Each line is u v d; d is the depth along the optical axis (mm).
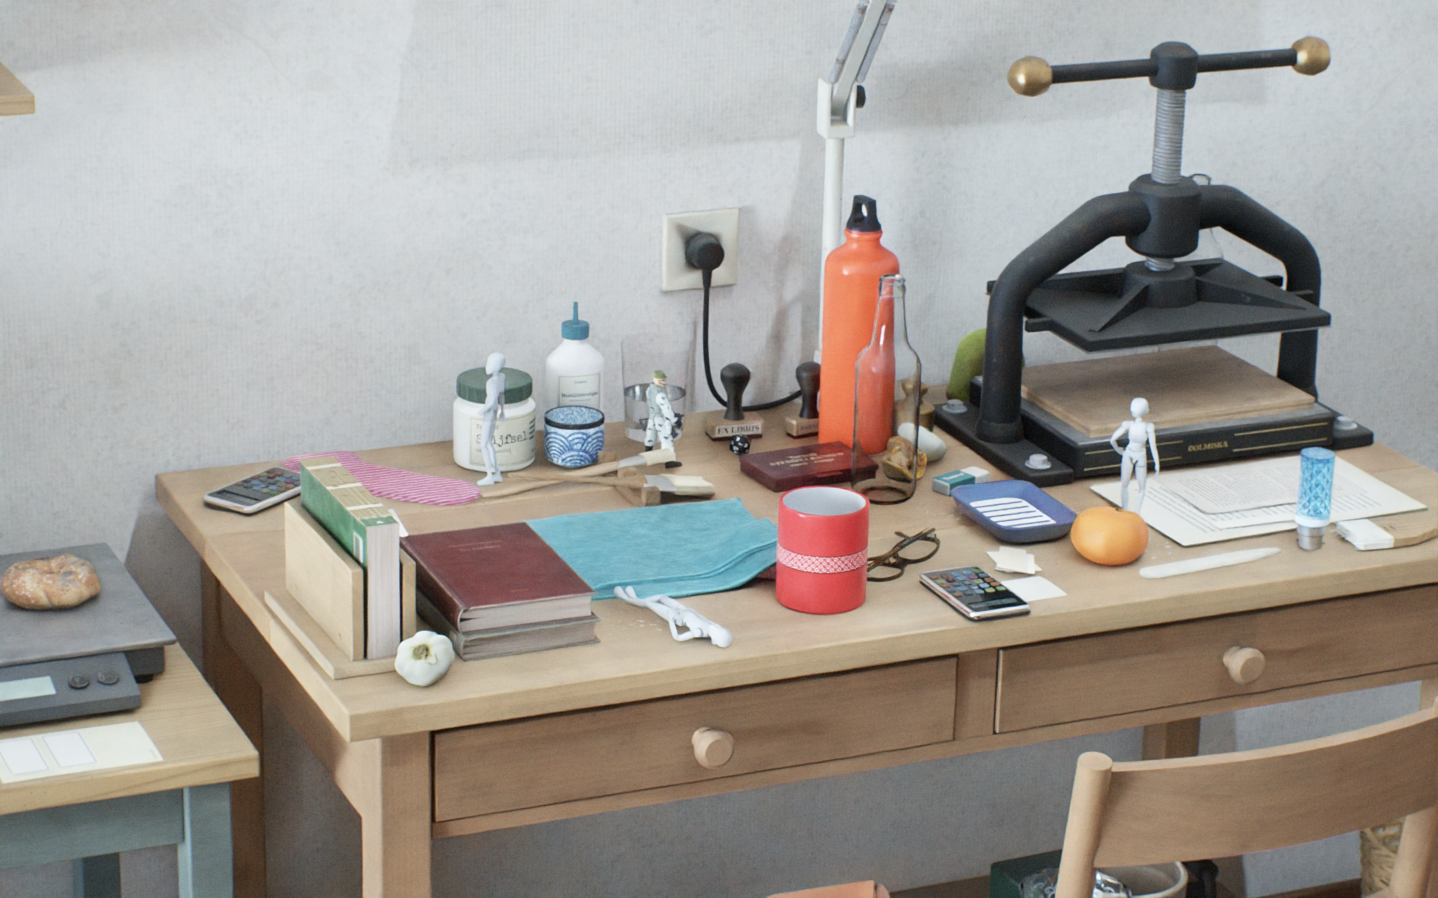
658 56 3489
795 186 3598
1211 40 3746
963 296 3721
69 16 3233
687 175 3544
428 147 3420
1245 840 2668
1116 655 3191
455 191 3446
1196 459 3478
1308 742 2678
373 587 2913
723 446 3508
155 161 3311
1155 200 3469
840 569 3074
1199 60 3460
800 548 3070
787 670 3014
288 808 3588
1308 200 3862
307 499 3040
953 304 3719
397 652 2919
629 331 3573
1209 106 3771
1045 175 3715
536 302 3520
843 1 3553
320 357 3444
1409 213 3924
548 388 3463
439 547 3092
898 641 3051
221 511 3293
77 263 3312
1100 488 3406
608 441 3513
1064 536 3290
